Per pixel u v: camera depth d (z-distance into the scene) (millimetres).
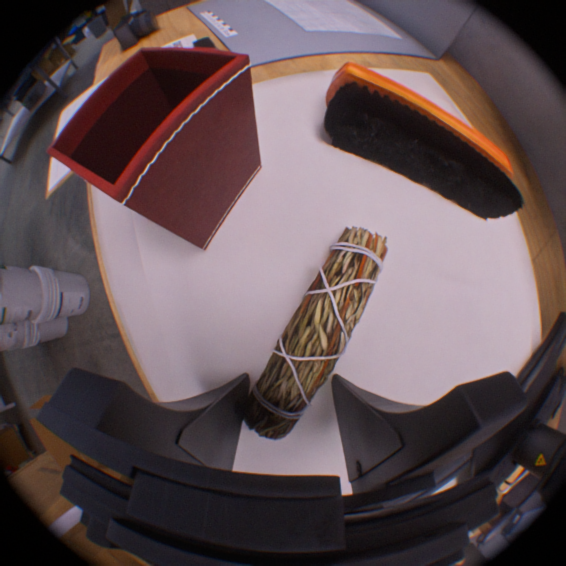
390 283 159
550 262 207
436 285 161
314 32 191
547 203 212
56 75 753
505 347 164
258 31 187
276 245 156
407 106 115
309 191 158
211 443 69
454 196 153
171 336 151
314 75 162
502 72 141
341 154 160
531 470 77
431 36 168
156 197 73
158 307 151
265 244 155
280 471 151
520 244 168
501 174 114
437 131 112
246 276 154
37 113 957
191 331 151
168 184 75
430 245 161
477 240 164
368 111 109
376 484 55
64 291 779
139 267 151
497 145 206
